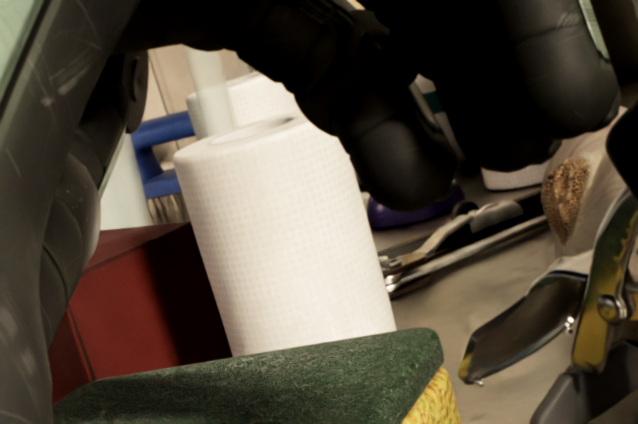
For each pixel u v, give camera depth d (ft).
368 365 0.884
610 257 0.804
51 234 0.535
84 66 0.387
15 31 0.362
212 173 1.067
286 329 1.094
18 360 0.318
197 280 1.255
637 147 0.735
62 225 0.548
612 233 0.792
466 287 1.383
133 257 1.215
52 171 0.380
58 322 0.540
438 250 1.551
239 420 0.861
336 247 1.080
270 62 0.631
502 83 0.576
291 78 0.636
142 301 1.223
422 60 0.607
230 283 1.106
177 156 1.103
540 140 0.581
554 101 0.522
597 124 0.536
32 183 0.366
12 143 0.357
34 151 0.367
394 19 0.594
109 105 0.622
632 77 2.357
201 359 1.265
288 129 1.049
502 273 1.390
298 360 0.946
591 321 0.842
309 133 1.054
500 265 1.422
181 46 3.024
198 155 1.071
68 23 0.376
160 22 0.594
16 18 0.363
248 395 0.905
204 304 1.263
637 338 0.888
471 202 1.605
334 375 0.887
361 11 0.635
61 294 0.537
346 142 0.636
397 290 1.428
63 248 0.543
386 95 0.622
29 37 0.365
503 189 1.773
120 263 1.208
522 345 0.940
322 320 1.089
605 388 0.900
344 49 0.618
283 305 1.087
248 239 1.074
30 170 0.365
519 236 1.516
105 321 1.203
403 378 0.844
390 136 0.618
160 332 1.237
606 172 1.014
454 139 1.973
